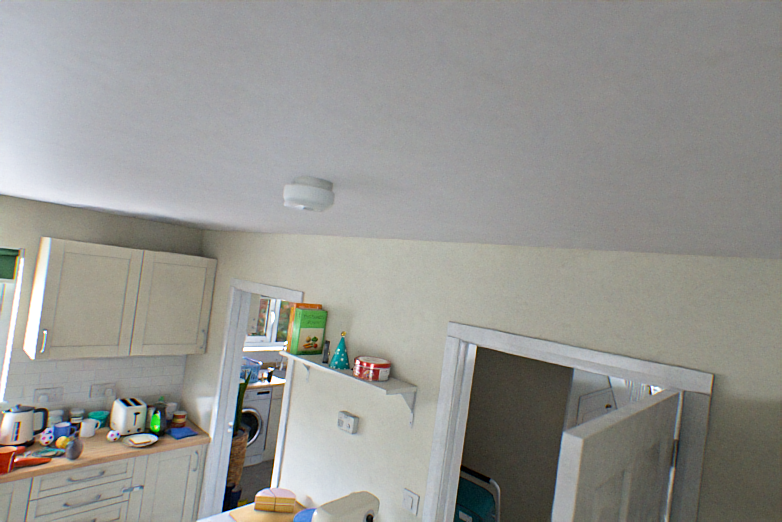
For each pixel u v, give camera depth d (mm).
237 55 416
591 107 426
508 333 1684
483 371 3748
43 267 2668
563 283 1577
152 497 2924
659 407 1124
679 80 357
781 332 1175
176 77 490
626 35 307
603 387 3789
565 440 744
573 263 1560
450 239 1814
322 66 416
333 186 1008
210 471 3130
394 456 2018
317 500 2341
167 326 3142
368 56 385
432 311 1955
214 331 3294
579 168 625
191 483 3108
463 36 335
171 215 2532
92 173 1303
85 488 2641
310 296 2552
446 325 1898
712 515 1234
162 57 443
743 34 292
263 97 515
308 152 737
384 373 1970
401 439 2001
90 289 2782
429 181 832
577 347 1506
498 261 1761
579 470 725
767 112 392
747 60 319
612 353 1445
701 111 405
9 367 2781
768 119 405
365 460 2136
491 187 812
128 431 2969
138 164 1054
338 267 2411
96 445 2792
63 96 614
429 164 712
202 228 3451
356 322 2273
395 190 960
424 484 1892
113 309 2885
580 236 1257
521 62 361
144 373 3351
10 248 2849
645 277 1403
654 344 1367
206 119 629
